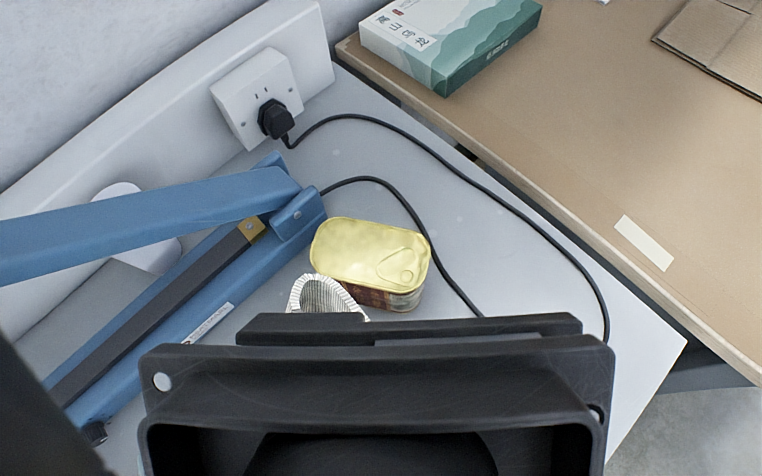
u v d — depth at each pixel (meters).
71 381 0.344
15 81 0.330
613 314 0.384
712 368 0.434
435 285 0.417
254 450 0.084
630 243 0.415
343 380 0.079
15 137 0.360
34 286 0.397
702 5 0.572
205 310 0.379
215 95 0.405
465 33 0.527
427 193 0.466
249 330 0.100
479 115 0.510
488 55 0.531
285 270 0.438
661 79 0.520
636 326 0.375
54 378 0.356
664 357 0.358
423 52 0.515
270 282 0.434
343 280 0.340
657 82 0.518
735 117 0.480
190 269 0.388
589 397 0.078
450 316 0.401
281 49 0.451
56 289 0.423
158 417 0.065
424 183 0.472
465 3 0.558
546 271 0.412
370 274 0.343
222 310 0.394
